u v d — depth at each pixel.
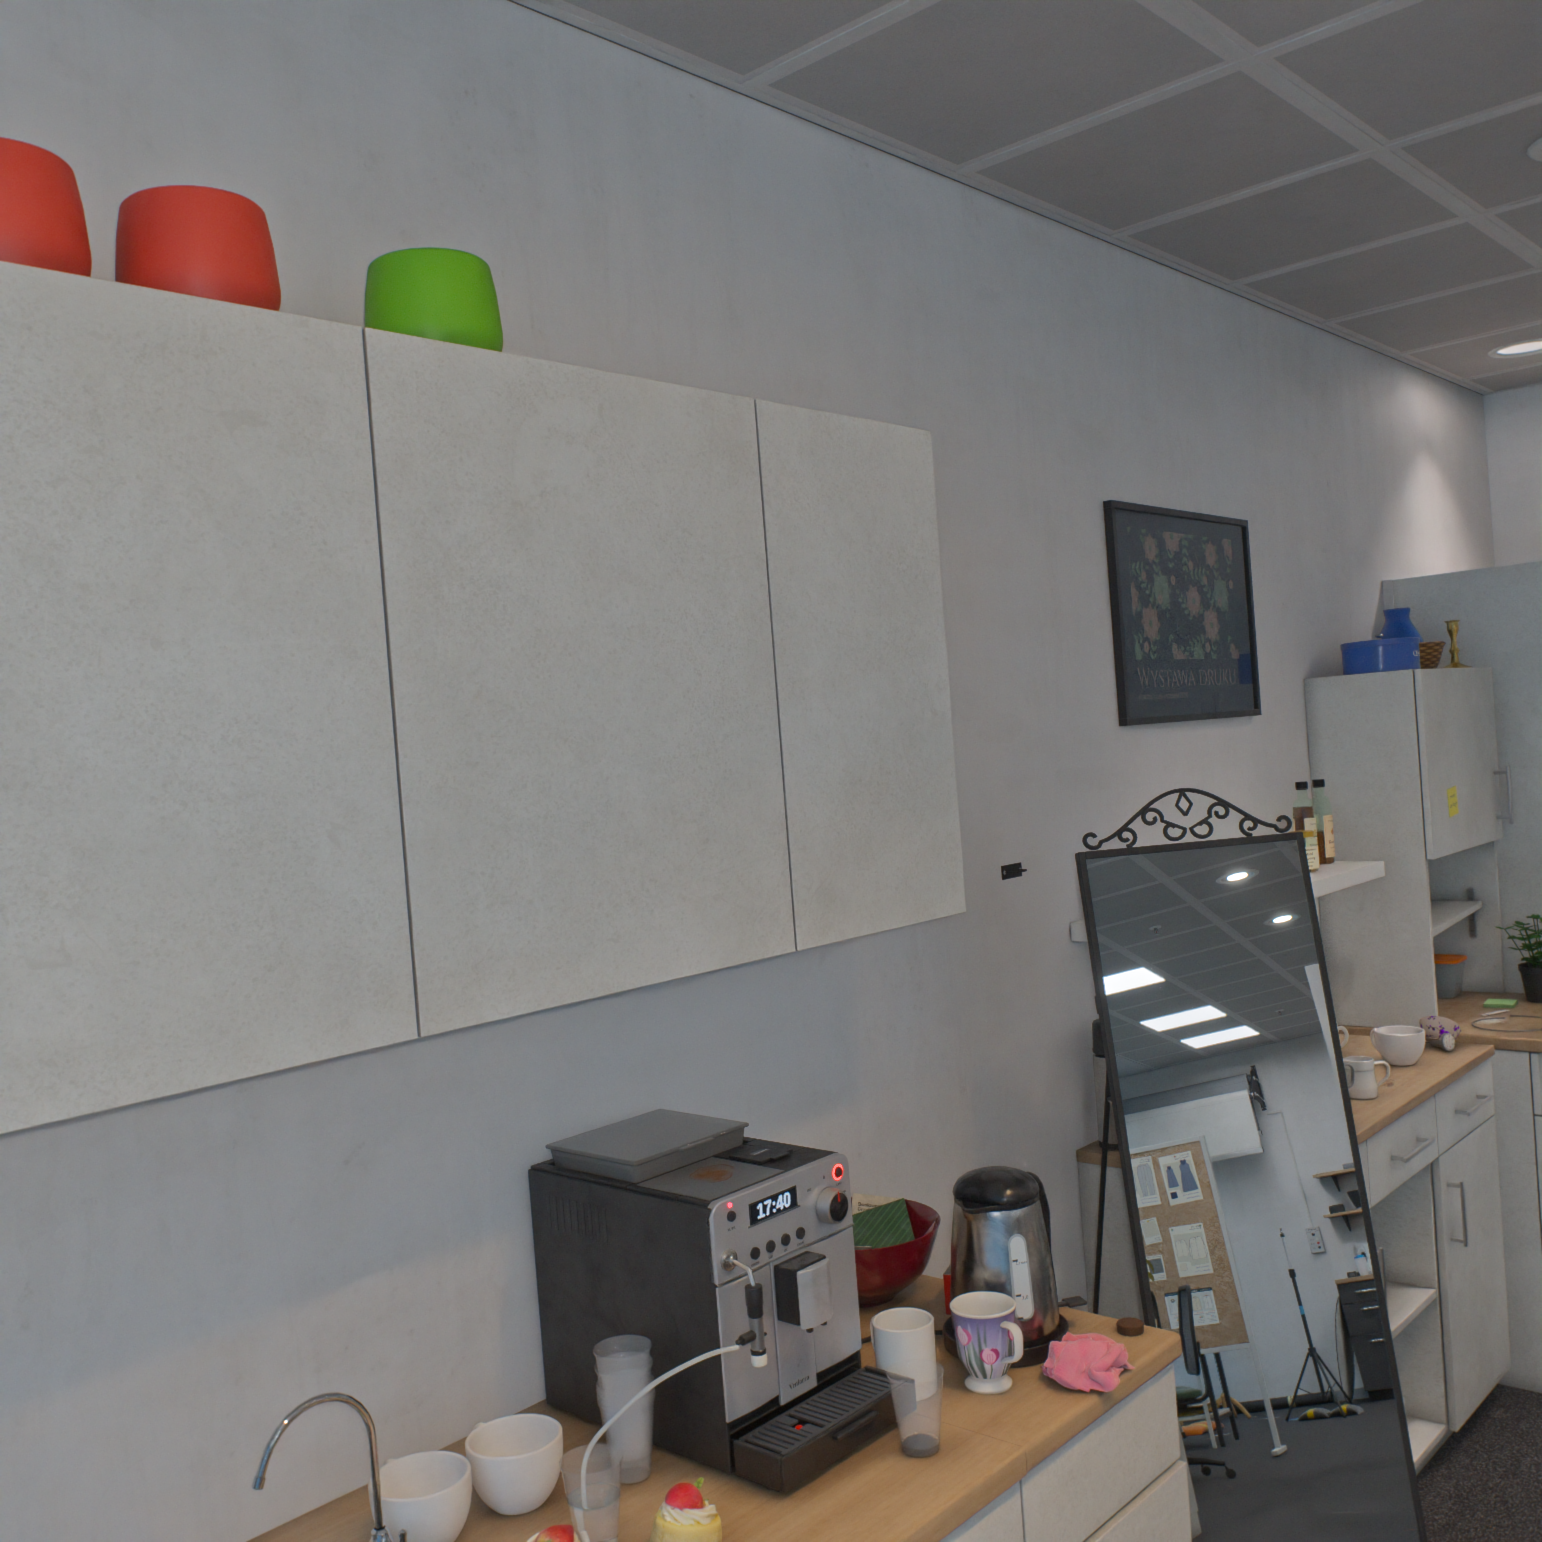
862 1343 2.129
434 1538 1.617
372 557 1.526
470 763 1.605
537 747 1.674
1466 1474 3.365
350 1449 1.803
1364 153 2.904
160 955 1.342
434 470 1.587
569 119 2.163
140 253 1.462
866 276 2.672
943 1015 2.743
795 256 2.527
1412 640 3.925
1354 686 3.936
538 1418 1.789
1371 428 4.499
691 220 2.343
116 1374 1.600
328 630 1.484
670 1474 1.783
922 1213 2.375
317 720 1.470
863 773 2.106
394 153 1.935
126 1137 1.620
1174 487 3.522
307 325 1.482
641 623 1.801
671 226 2.309
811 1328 1.805
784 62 2.338
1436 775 3.871
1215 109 2.648
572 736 1.712
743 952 1.907
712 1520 1.589
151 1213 1.636
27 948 1.257
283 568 1.450
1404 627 4.284
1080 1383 1.919
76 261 1.379
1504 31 2.418
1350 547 4.329
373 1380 1.831
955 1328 1.955
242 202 1.499
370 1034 1.499
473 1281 1.947
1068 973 3.072
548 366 1.711
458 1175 1.937
